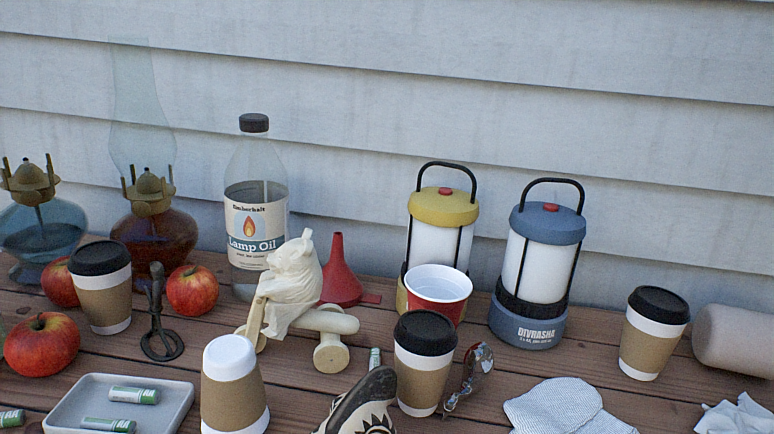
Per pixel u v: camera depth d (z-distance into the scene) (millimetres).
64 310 678
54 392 551
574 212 640
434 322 532
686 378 640
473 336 686
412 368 513
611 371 642
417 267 625
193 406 545
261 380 492
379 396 469
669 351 602
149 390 537
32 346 541
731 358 624
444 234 634
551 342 663
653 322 585
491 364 560
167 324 665
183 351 621
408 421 546
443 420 547
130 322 664
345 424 441
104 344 623
